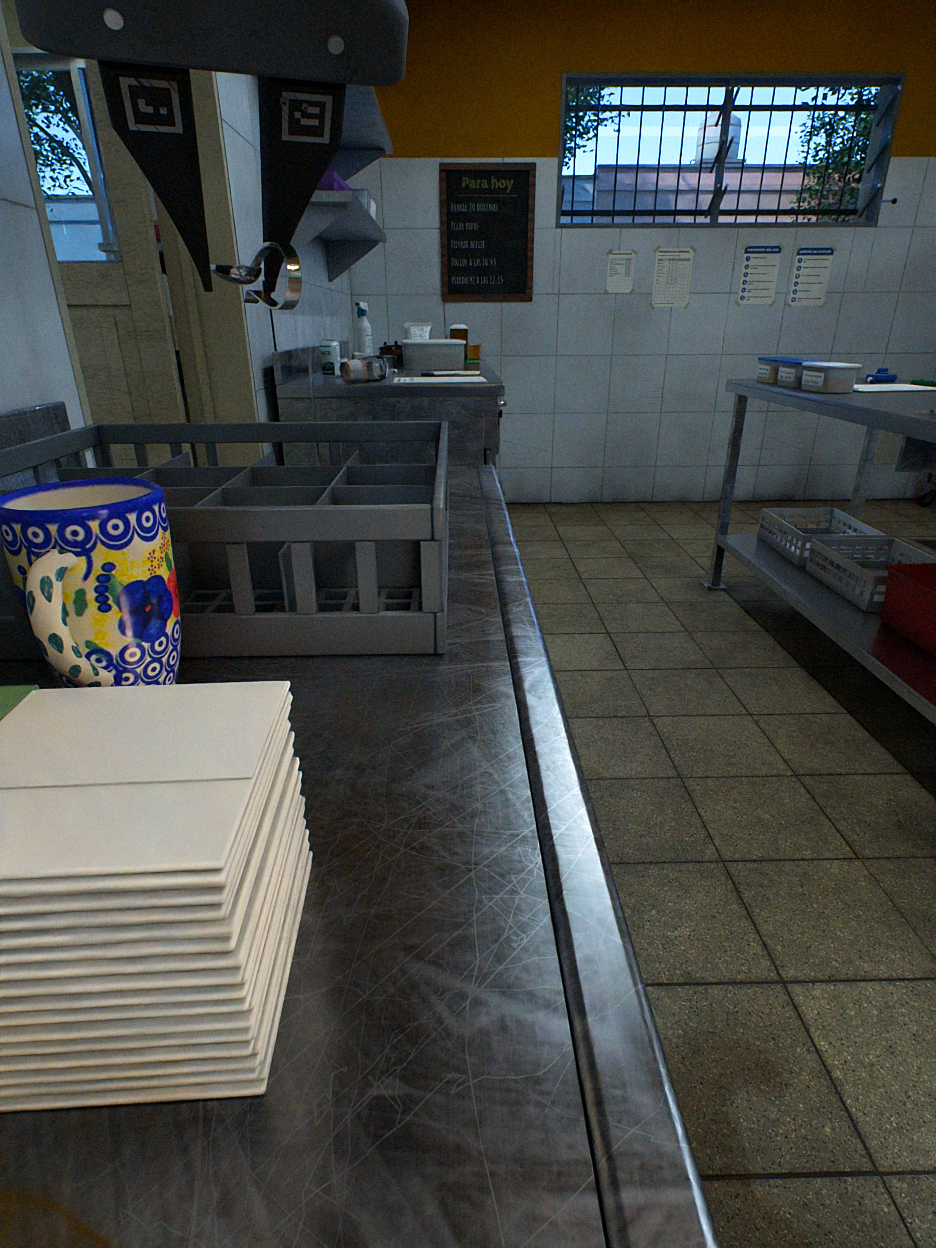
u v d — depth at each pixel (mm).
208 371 1968
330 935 247
